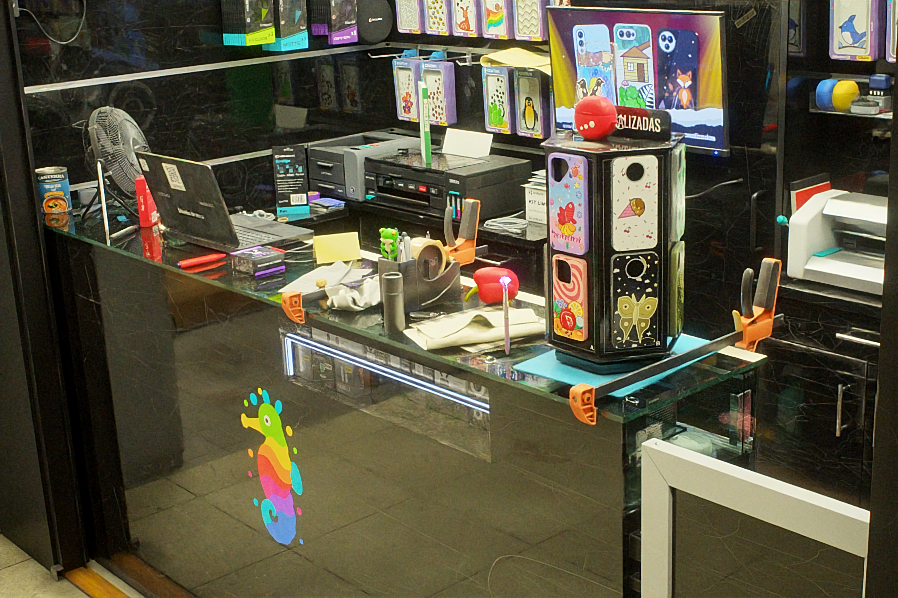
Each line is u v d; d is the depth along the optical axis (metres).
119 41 3.693
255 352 2.755
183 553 3.247
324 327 2.533
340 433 2.576
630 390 2.049
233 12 3.838
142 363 3.178
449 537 2.378
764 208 3.087
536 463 2.146
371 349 2.479
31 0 3.499
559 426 2.083
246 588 3.032
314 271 2.828
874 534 1.544
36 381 3.476
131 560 3.504
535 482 2.159
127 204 3.553
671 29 3.057
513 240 3.555
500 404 2.182
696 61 3.031
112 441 3.420
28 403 3.487
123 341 3.232
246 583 3.026
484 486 2.265
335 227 4.076
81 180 3.697
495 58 3.745
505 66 3.745
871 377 2.881
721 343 2.188
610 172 2.010
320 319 2.515
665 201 2.040
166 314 3.024
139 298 3.111
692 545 1.914
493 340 2.313
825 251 3.015
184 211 3.074
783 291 2.990
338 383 2.594
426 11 4.089
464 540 2.345
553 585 2.184
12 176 3.322
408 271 2.486
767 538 1.803
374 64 4.320
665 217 2.048
